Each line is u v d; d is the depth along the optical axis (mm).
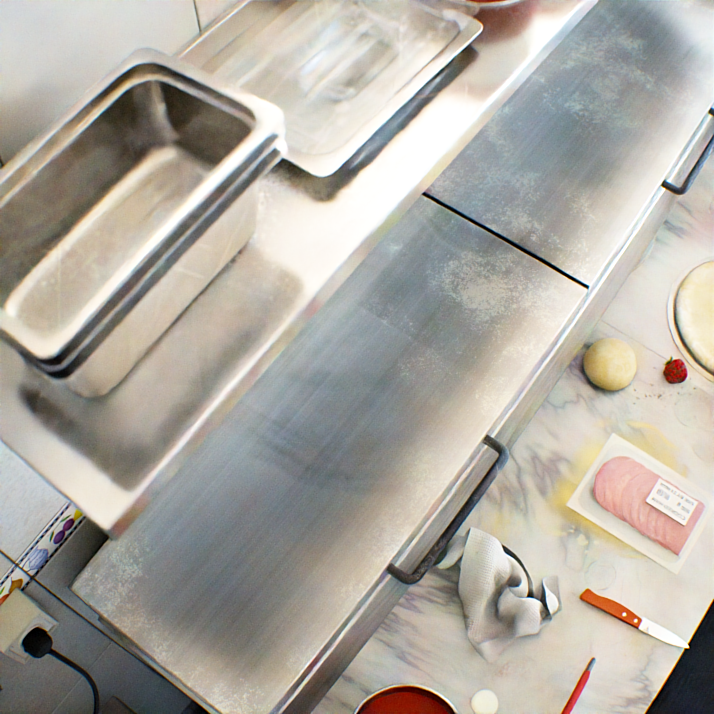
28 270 740
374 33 902
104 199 779
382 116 841
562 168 1442
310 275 782
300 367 1280
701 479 1608
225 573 1138
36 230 729
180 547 1156
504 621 1488
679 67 1560
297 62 888
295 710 1166
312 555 1147
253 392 1263
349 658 1290
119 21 791
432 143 851
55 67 756
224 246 755
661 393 1698
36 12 698
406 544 1174
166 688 1964
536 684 1440
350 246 795
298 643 1091
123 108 748
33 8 692
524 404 1353
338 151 821
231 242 763
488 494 1615
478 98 879
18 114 749
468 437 1220
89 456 706
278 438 1228
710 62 1568
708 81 1542
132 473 698
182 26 871
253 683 1067
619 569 1533
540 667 1454
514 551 1560
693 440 1647
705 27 1619
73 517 1211
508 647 1476
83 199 760
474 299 1325
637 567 1533
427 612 1514
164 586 1131
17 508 1078
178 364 744
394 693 1375
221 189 681
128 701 1794
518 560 1543
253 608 1115
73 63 772
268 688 1063
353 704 1439
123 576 1138
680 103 1513
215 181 662
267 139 704
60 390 736
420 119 866
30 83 741
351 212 813
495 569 1498
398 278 1346
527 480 1624
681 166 1530
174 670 1076
